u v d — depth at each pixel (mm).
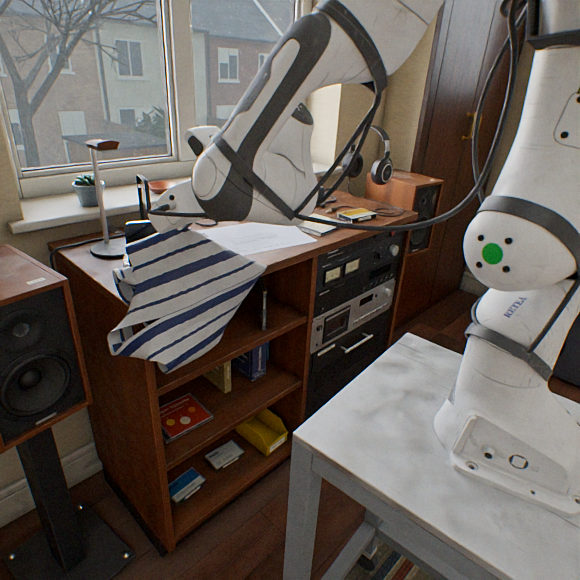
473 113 2177
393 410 712
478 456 611
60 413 913
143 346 799
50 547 1189
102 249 1055
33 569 1185
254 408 1258
